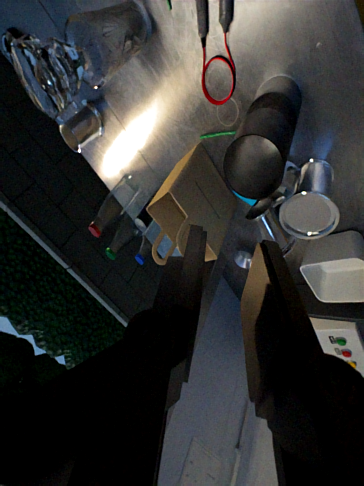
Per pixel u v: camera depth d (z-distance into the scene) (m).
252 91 0.441
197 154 0.562
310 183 0.416
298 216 0.441
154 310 0.051
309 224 0.440
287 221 0.461
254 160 0.424
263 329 0.061
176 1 0.413
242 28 0.387
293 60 0.378
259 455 0.947
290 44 0.367
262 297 0.066
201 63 0.457
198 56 0.452
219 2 0.365
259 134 0.293
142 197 0.894
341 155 0.430
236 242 0.763
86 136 0.694
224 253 0.842
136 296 2.170
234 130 0.511
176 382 0.051
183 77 0.495
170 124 0.595
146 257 2.305
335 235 0.535
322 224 0.425
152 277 2.326
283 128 0.318
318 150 0.446
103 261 1.983
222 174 0.610
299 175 0.458
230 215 0.611
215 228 0.562
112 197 2.118
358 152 0.413
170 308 0.059
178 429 0.706
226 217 0.599
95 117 0.706
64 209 1.809
